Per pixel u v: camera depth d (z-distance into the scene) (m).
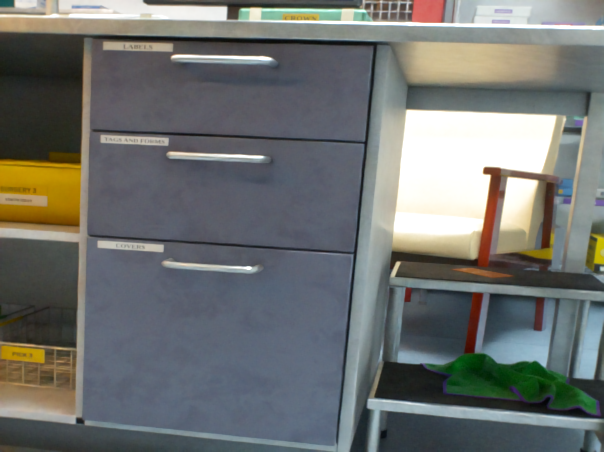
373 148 1.067
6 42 1.203
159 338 1.153
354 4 1.570
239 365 1.140
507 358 2.095
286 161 1.072
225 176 1.090
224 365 1.144
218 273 1.118
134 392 1.176
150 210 1.117
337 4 1.575
